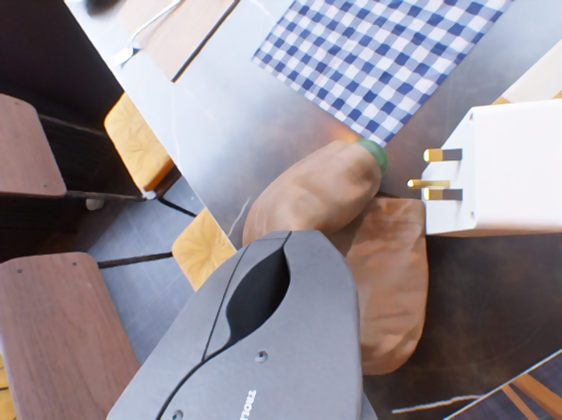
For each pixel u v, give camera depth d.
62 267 0.454
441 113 0.226
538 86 0.196
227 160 0.313
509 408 0.721
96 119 1.248
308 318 0.073
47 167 0.583
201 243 0.626
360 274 0.195
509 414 0.719
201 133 0.335
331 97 0.268
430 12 0.237
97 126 1.187
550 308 0.183
